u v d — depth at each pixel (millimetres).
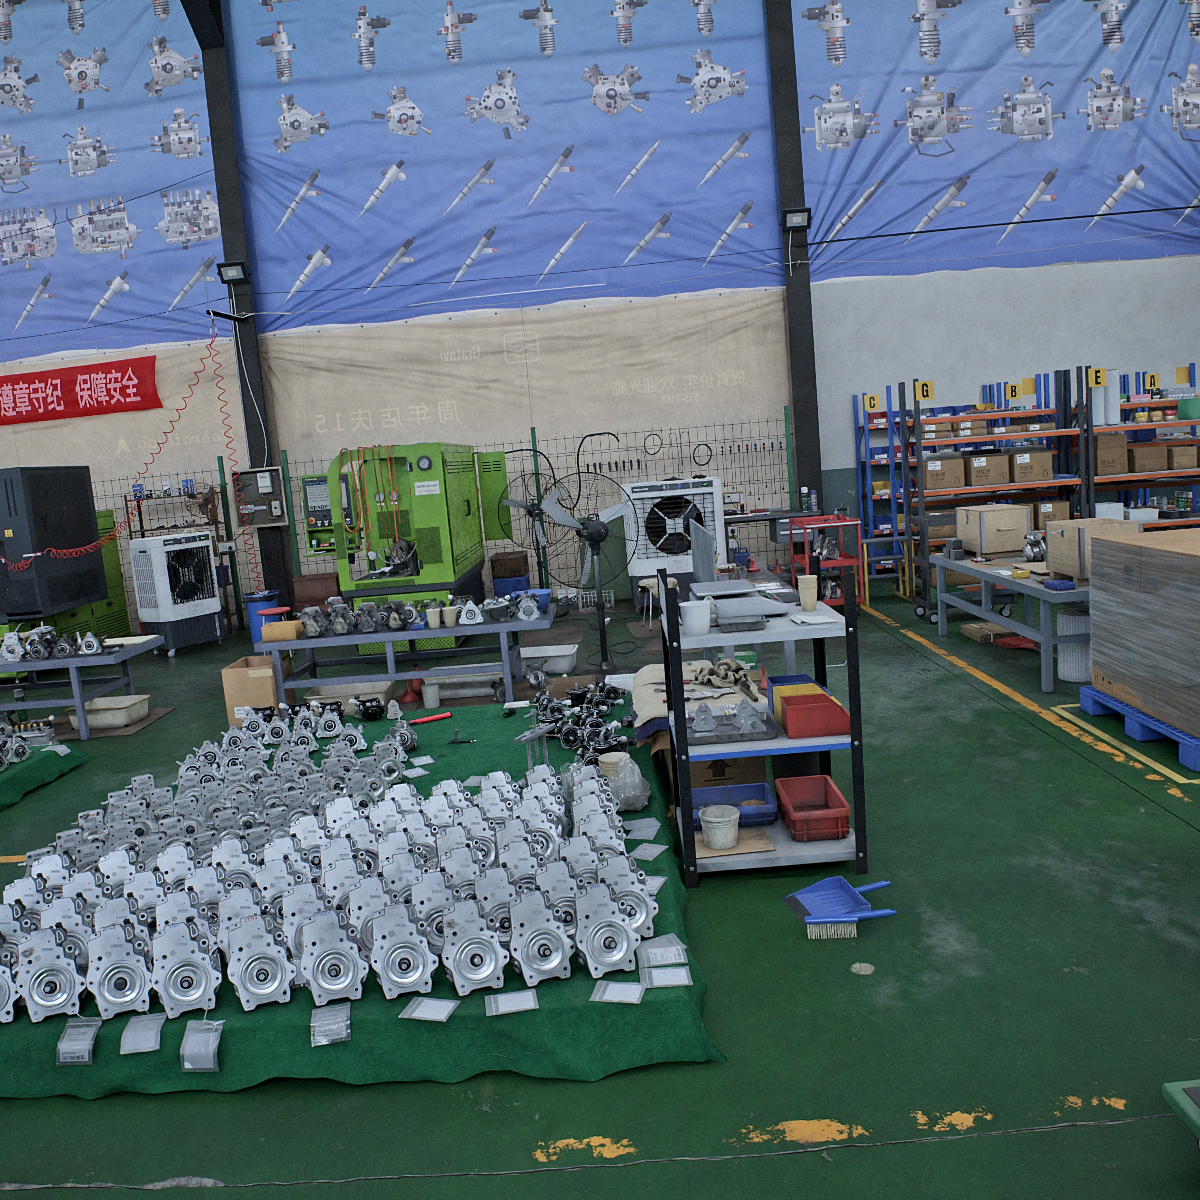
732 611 3677
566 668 7338
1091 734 4846
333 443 11278
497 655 8291
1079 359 11023
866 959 2943
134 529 11454
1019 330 10988
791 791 3988
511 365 11120
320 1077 2577
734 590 3662
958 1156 2083
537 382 11137
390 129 10736
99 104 10716
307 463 11319
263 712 5715
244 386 10840
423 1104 2432
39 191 10855
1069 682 5851
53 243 10955
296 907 2867
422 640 8325
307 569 11499
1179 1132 2074
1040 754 4626
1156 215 10767
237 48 10657
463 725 5492
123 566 11051
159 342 11131
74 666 6457
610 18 10556
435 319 11078
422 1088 2498
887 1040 2529
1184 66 10513
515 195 10802
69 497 9229
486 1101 2425
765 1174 2090
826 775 3983
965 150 10701
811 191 10800
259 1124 2395
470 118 10697
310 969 2649
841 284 10945
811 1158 2125
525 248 10904
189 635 9732
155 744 6257
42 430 11293
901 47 10532
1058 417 9102
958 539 7228
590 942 2676
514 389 11150
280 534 11067
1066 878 3337
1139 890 3195
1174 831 3621
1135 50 10483
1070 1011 2569
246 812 3937
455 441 11256
